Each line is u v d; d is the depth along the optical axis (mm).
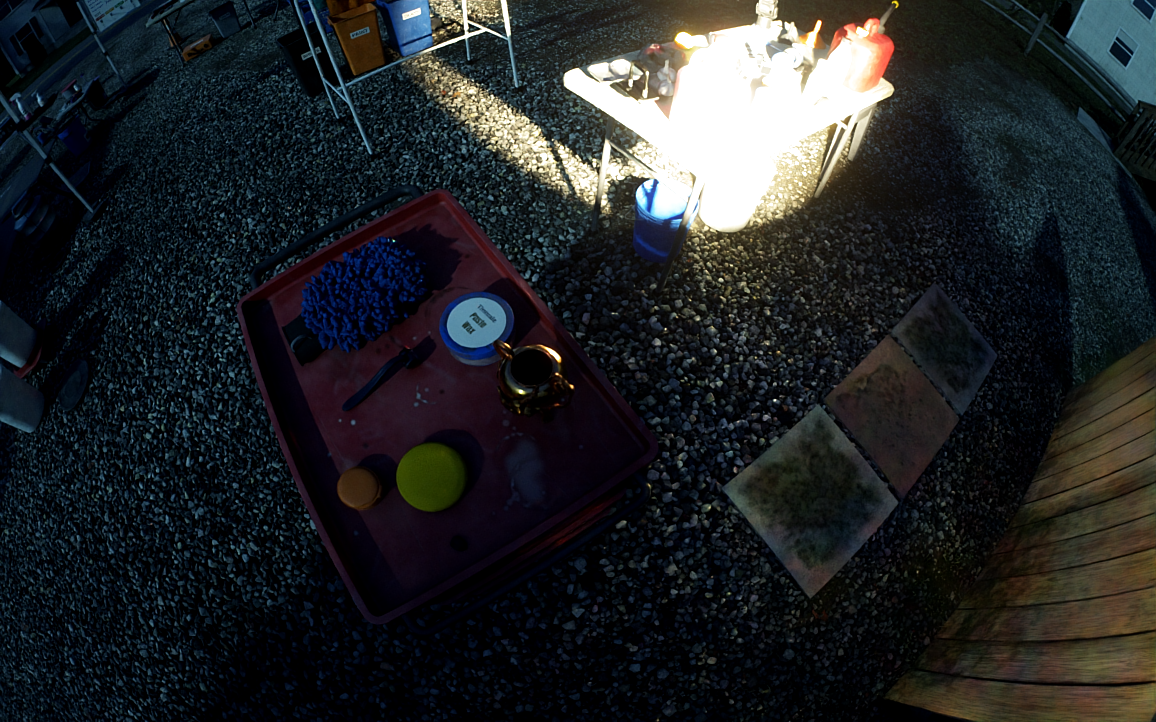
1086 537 695
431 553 575
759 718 1038
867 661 1087
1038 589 752
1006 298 1746
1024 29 3973
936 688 798
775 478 1403
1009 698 520
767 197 2005
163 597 1203
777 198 2000
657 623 1216
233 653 1130
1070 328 1643
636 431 633
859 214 1970
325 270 735
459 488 596
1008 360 1567
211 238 2005
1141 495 541
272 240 1950
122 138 2771
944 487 1337
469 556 574
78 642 1020
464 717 1095
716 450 1472
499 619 1233
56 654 956
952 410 1471
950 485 1346
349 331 691
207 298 1826
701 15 3083
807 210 1969
